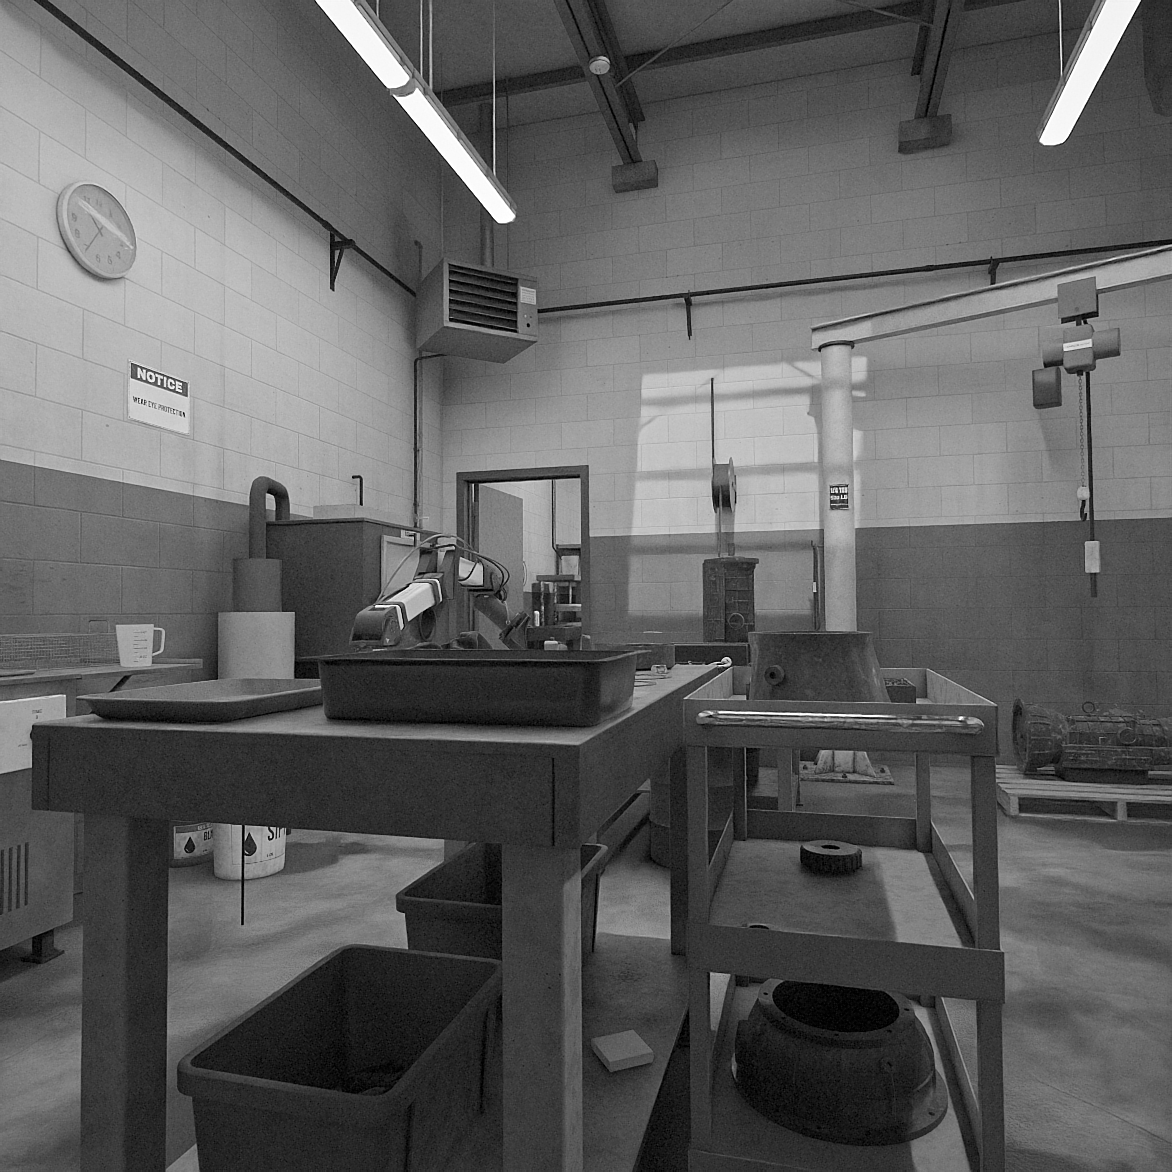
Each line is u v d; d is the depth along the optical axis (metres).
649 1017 1.708
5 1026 2.094
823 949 1.249
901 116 5.636
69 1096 1.787
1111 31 3.230
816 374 5.735
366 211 5.412
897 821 1.951
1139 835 3.764
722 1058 1.686
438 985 1.484
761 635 1.436
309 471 4.753
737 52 5.385
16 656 2.994
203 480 3.926
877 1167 1.353
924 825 1.907
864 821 1.970
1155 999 2.191
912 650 5.516
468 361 6.440
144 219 3.604
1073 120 3.828
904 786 4.852
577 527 10.112
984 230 5.474
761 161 5.880
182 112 3.695
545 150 6.321
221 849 3.242
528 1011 0.943
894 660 5.544
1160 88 4.572
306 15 4.798
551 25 5.293
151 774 1.032
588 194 6.218
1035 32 5.392
